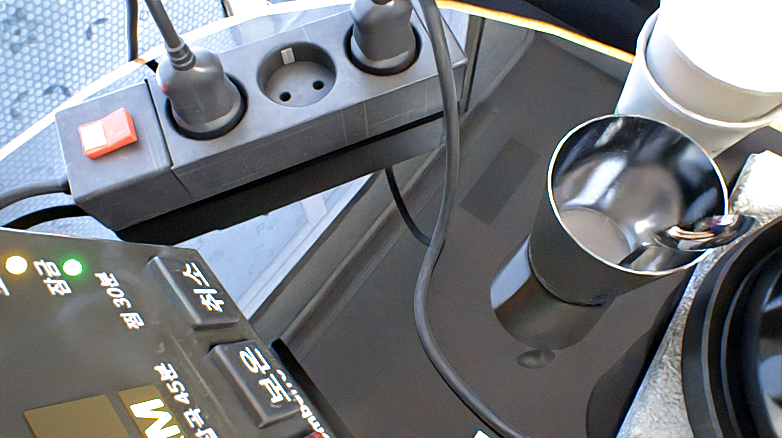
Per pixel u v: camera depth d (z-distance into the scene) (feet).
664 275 0.731
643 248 0.721
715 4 0.890
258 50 1.005
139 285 0.563
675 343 0.898
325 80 1.039
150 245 0.635
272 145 0.969
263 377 0.584
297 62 1.055
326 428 0.651
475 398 0.882
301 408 0.620
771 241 0.899
